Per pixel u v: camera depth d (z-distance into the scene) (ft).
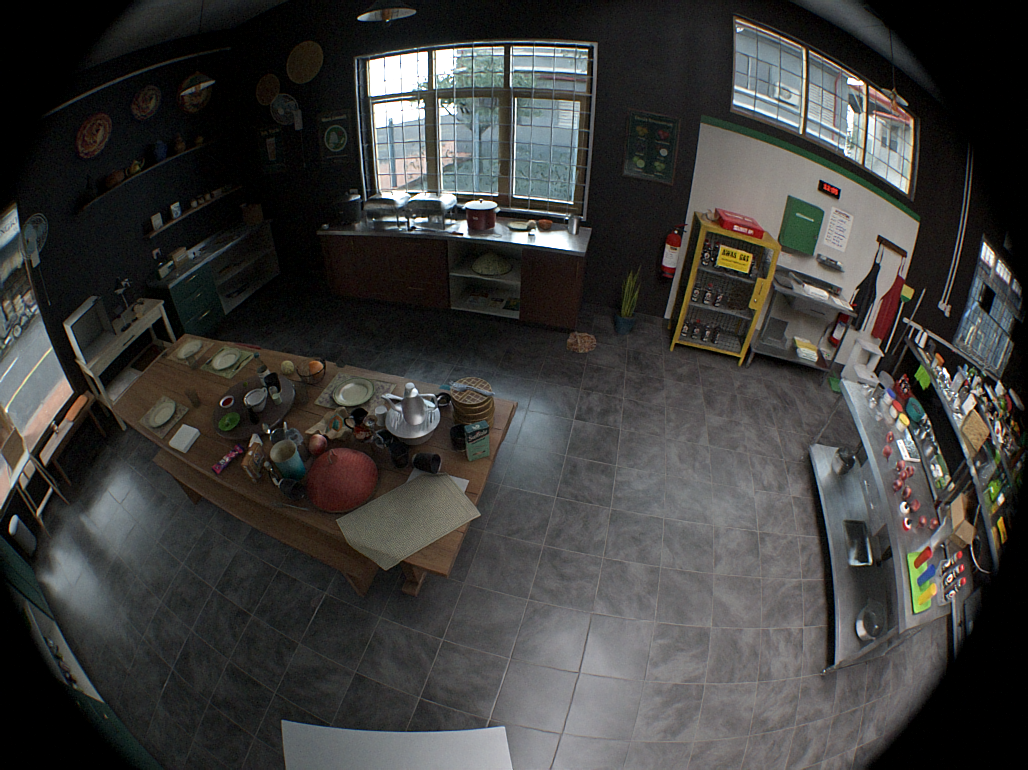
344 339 12.142
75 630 3.515
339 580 6.461
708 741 3.938
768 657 4.931
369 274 12.786
